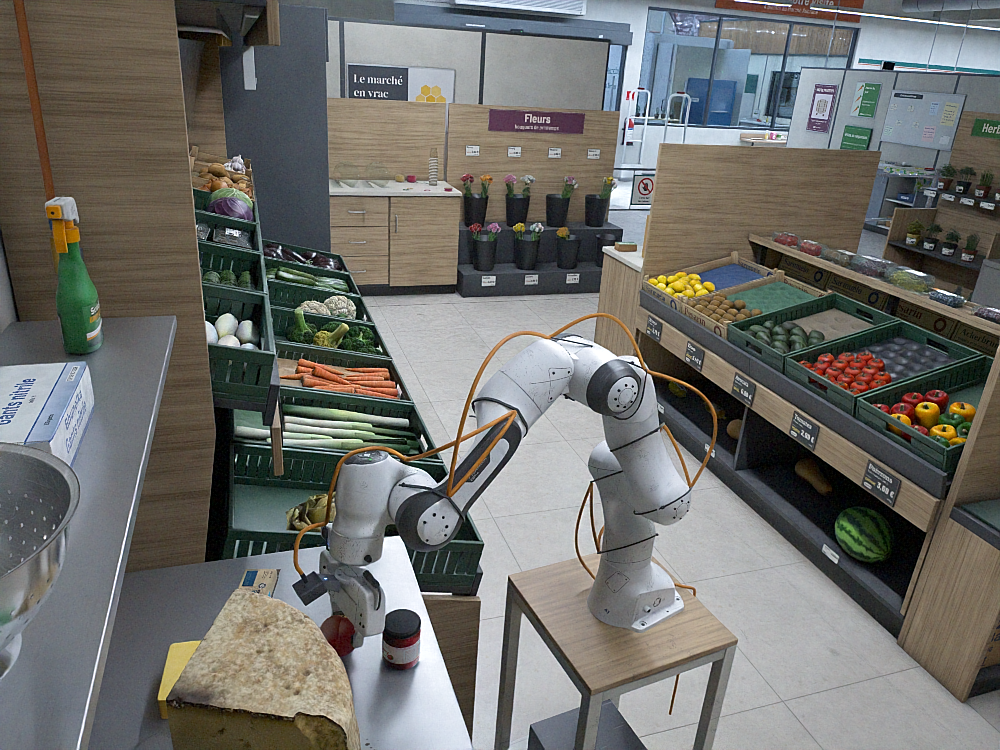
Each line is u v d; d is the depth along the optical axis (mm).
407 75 6225
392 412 2483
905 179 9913
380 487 1192
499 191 6595
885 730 2279
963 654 2381
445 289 6236
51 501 586
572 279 6428
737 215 4186
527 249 6258
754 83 19287
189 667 823
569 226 6709
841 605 2819
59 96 1164
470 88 6440
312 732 789
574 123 6565
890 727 2291
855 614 2775
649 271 4145
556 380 1262
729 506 3424
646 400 1399
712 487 3573
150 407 946
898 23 14199
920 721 2320
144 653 1241
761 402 3216
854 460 2727
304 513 1771
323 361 2769
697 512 3360
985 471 2370
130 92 1192
